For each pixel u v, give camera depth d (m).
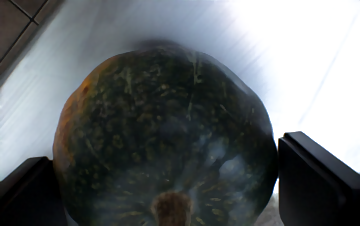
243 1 0.109
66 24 0.111
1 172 0.135
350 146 0.132
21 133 0.128
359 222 0.063
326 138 0.131
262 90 0.122
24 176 0.083
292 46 0.115
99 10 0.109
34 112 0.124
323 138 0.131
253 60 0.117
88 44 0.114
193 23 0.112
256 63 0.118
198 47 0.115
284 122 0.128
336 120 0.128
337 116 0.127
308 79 0.121
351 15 0.112
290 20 0.112
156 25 0.112
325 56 0.117
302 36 0.114
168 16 0.111
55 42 0.114
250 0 0.109
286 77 0.120
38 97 0.122
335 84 0.122
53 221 0.094
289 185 0.092
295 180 0.087
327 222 0.069
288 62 0.118
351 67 0.119
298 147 0.088
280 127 0.128
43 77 0.119
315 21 0.112
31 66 0.117
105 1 0.108
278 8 0.110
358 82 0.121
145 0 0.108
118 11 0.110
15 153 0.131
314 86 0.122
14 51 0.891
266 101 0.124
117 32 0.112
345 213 0.064
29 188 0.081
